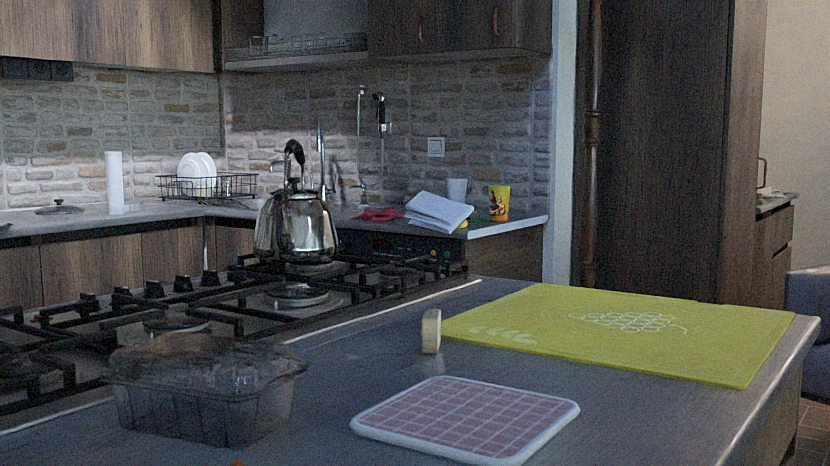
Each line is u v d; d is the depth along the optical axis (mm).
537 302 1314
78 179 3382
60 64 2999
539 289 1424
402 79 3305
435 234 2542
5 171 3116
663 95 2836
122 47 3133
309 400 849
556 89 2908
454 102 3162
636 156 2919
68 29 2936
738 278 3041
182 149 3832
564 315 1220
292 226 1487
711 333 1109
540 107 2949
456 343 1078
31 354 865
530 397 830
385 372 948
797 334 1123
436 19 2820
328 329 1144
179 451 713
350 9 3408
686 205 2831
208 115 3950
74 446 725
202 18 3455
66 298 2746
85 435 751
